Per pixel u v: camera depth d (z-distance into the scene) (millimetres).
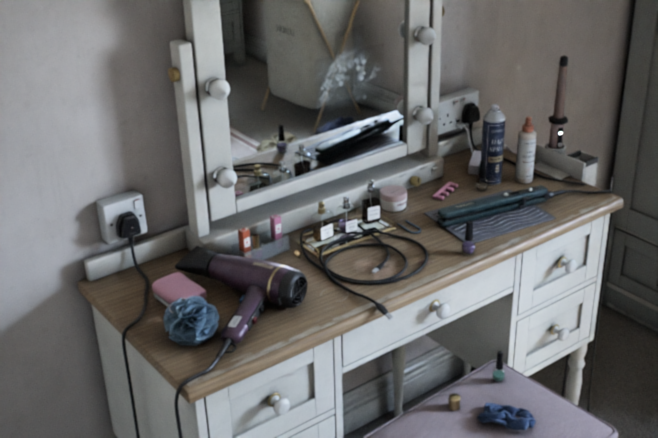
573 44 2589
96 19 1712
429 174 2238
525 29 2444
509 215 2074
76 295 1902
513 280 2029
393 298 1788
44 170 1758
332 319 1728
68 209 1819
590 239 2158
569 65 2613
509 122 2543
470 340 2225
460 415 1932
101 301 1801
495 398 1969
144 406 1822
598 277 2242
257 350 1646
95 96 1766
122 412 1957
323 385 1773
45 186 1771
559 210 2100
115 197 1859
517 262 2014
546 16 2476
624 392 2716
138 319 1722
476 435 1880
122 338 1710
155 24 1788
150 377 1738
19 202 1751
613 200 2138
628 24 2711
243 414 1680
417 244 1970
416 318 1871
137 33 1772
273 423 1726
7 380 1876
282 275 1731
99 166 1826
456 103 2328
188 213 1916
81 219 1845
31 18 1638
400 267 1891
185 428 1666
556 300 2167
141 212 1881
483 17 2331
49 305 1872
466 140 2404
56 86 1712
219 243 1922
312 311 1754
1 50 1626
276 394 1699
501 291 2022
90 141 1794
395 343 1861
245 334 1666
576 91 2676
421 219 2075
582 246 2163
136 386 1825
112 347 1875
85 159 1802
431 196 2177
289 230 2028
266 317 1739
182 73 1749
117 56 1764
